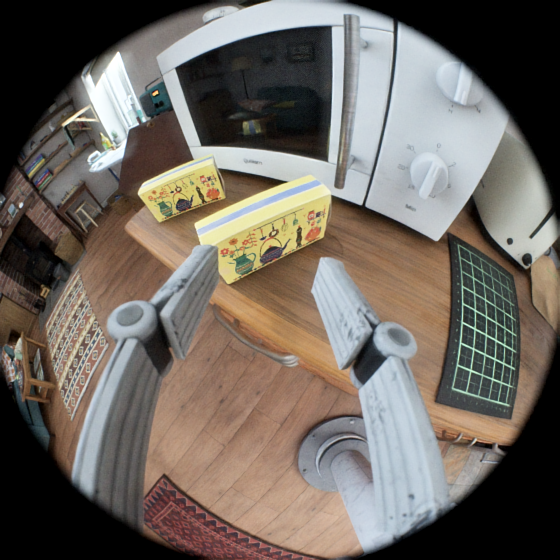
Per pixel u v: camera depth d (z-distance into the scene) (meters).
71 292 1.442
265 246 0.174
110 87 0.691
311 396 0.873
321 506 0.516
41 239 1.362
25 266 1.158
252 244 0.162
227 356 1.023
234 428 0.815
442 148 0.098
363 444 0.605
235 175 0.308
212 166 0.218
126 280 1.392
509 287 0.141
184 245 0.234
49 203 1.286
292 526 0.444
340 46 0.068
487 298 0.144
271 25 0.063
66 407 0.776
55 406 0.753
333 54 0.079
